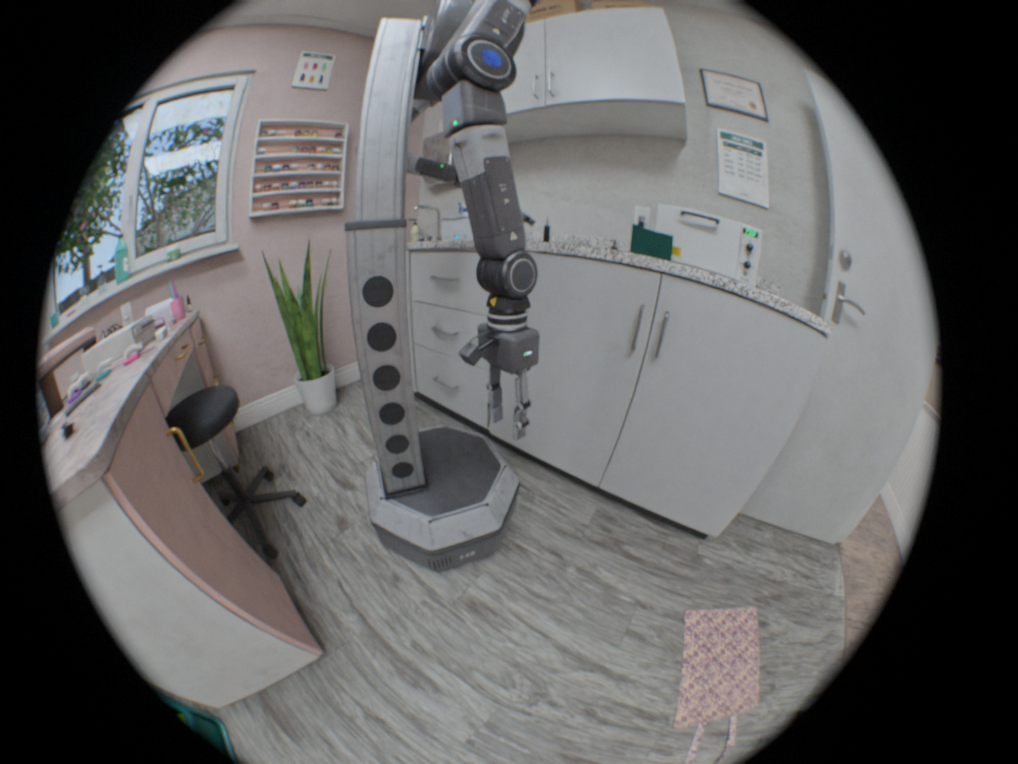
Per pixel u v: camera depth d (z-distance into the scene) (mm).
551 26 431
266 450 1063
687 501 696
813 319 311
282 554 631
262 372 1215
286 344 1301
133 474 105
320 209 1134
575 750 188
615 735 203
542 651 481
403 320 494
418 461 659
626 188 902
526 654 475
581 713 293
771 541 604
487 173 262
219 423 492
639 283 620
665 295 586
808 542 489
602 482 903
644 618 523
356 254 403
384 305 465
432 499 676
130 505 78
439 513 637
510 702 346
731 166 547
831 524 405
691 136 600
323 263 1326
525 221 809
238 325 1021
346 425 1333
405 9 442
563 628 540
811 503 513
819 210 329
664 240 637
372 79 250
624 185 901
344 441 1217
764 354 445
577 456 940
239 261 910
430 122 1336
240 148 607
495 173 268
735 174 553
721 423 573
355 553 716
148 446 165
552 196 1129
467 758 186
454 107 215
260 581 362
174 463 240
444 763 165
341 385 1692
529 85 664
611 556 748
